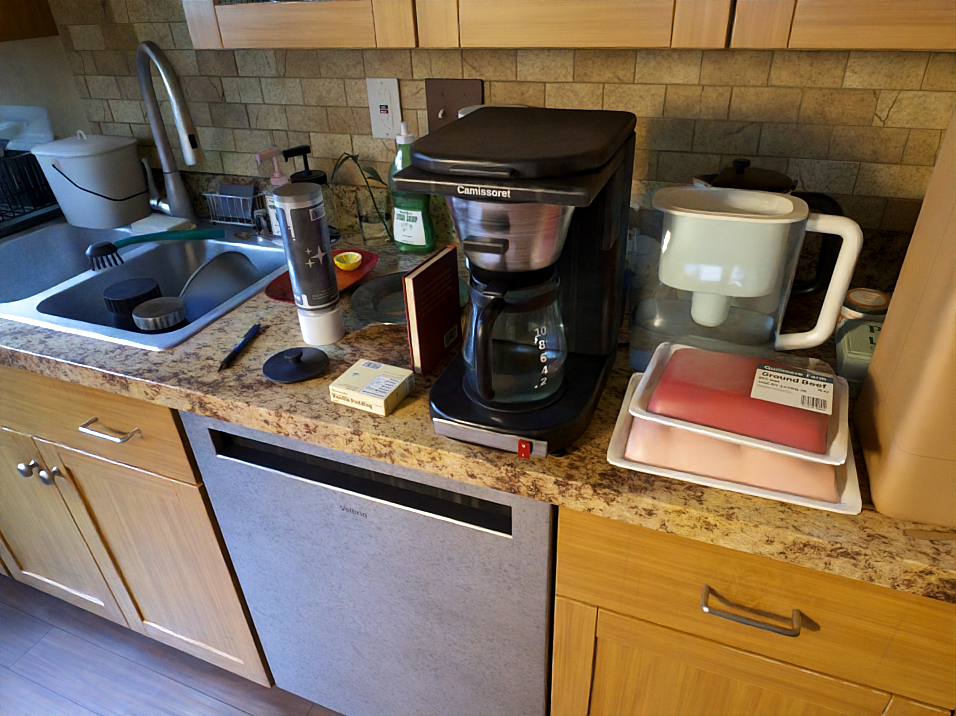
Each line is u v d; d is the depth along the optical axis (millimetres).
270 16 873
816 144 1002
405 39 818
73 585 1511
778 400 640
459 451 748
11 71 1590
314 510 964
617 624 825
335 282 950
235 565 1147
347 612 1079
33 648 1574
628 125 685
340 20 838
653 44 715
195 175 1505
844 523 630
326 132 1329
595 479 699
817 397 641
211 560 1162
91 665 1529
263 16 876
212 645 1373
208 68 1357
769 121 1012
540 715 1013
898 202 999
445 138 647
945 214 571
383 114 1247
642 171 1125
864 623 674
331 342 977
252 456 984
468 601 931
